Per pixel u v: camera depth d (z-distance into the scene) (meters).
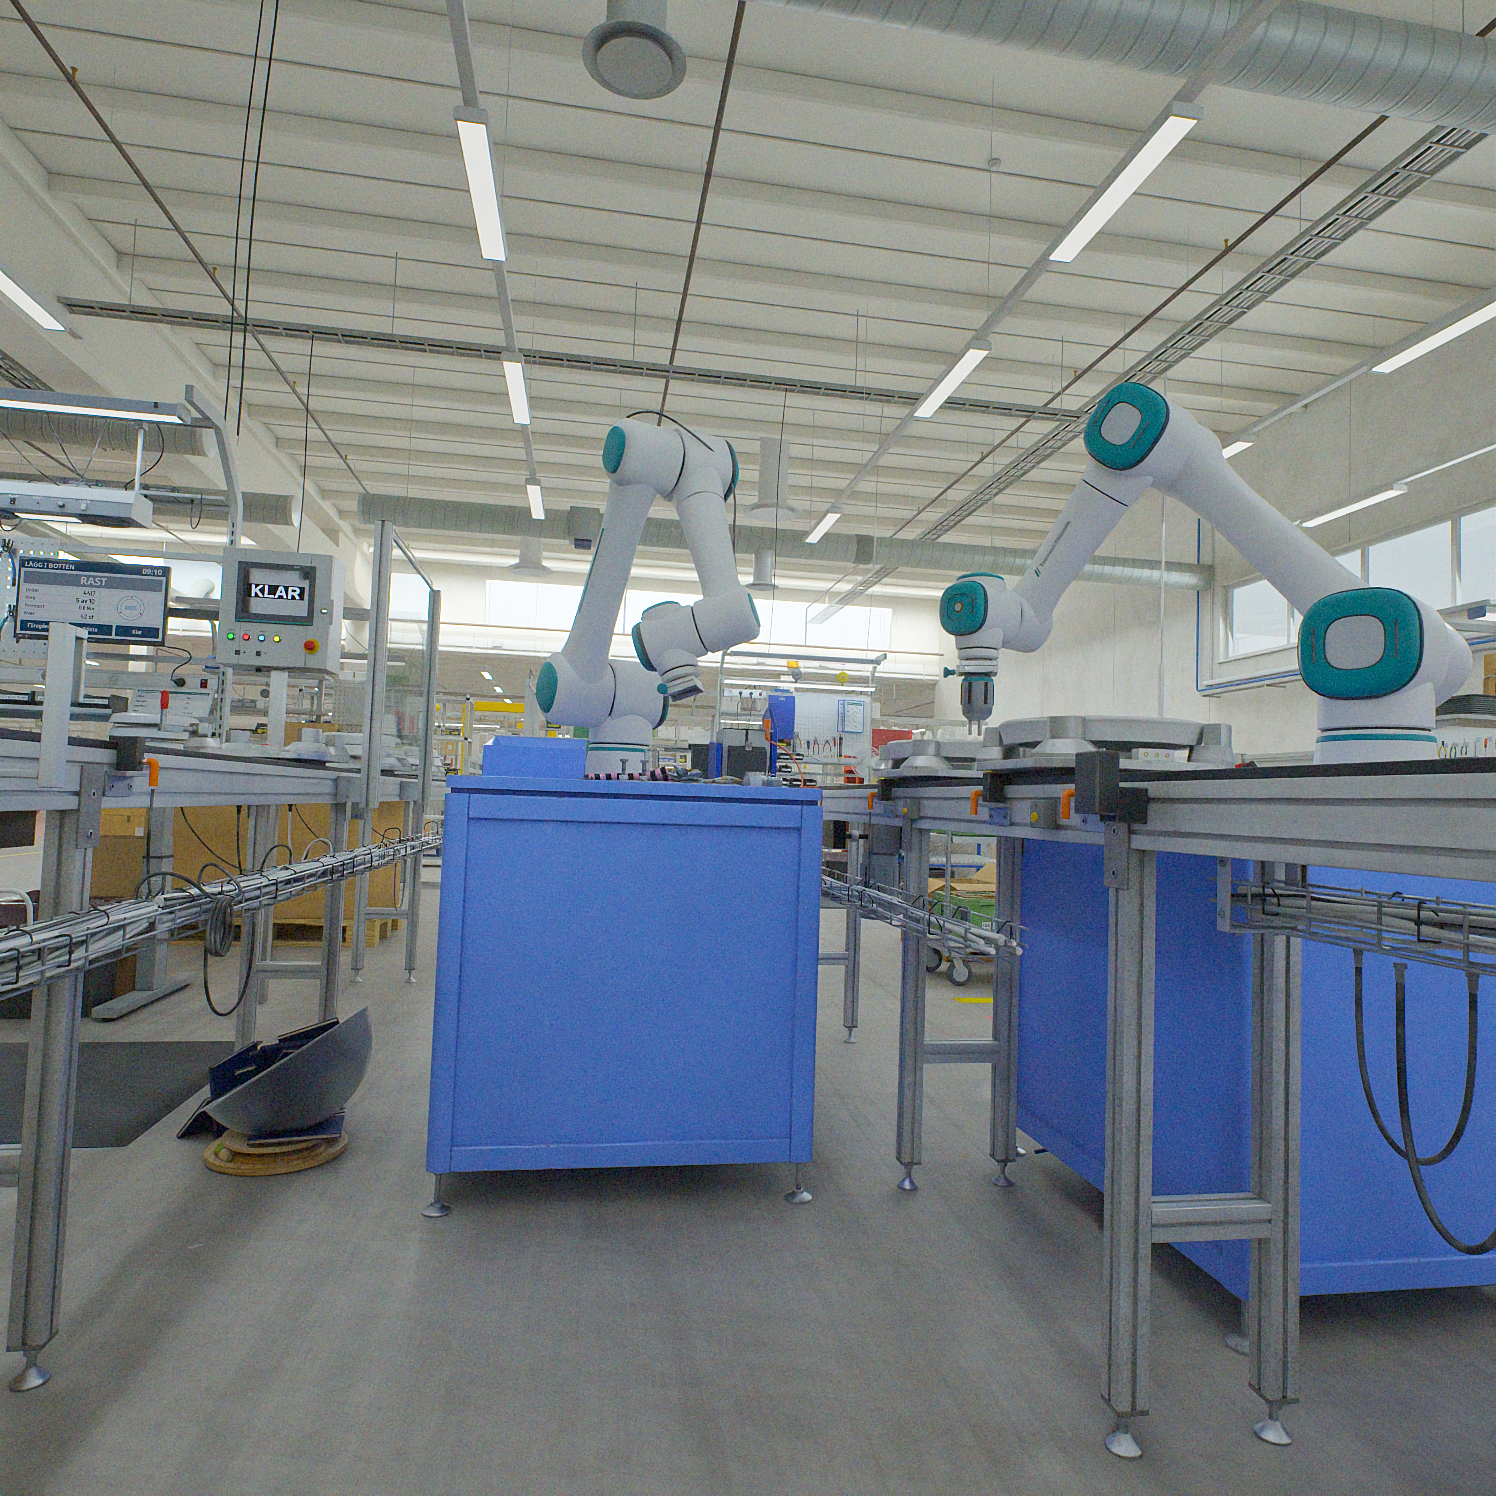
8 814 3.625
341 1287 1.661
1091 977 2.077
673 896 2.075
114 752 1.488
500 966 2.007
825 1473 1.241
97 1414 1.306
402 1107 2.613
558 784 2.030
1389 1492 1.243
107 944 1.310
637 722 2.867
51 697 1.111
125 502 3.756
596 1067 2.031
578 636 2.736
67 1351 1.447
